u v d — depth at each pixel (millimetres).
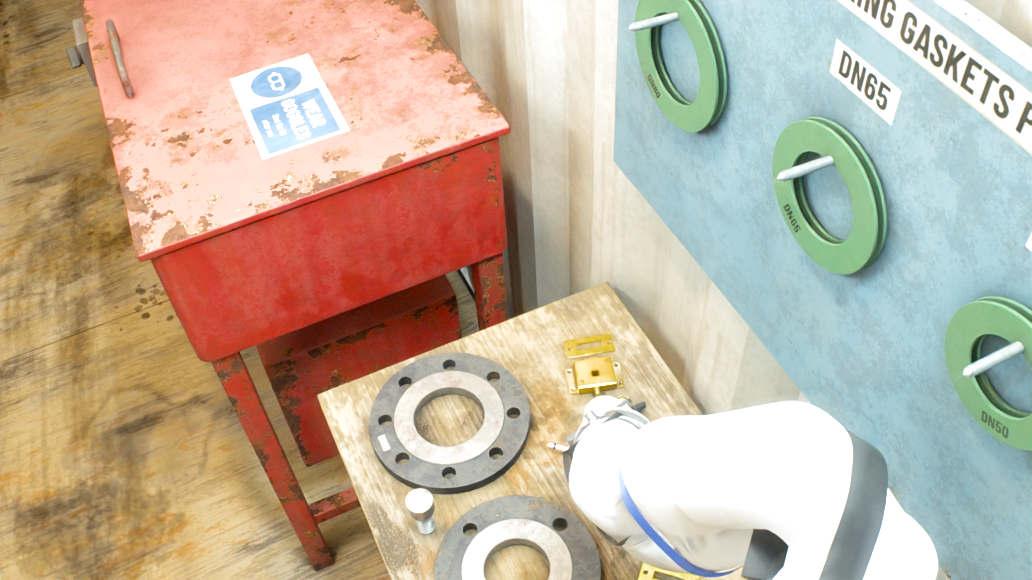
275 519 1901
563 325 1274
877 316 735
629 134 1056
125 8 1484
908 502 781
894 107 630
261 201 1153
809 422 556
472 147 1224
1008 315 575
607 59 1091
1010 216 563
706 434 612
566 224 1536
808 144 718
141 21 1453
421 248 1312
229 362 1317
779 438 550
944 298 651
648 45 905
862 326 760
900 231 672
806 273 813
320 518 1702
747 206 869
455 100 1263
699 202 957
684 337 1256
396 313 1567
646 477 662
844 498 540
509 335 1268
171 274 1152
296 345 1533
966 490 699
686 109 881
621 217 1228
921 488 756
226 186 1176
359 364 1602
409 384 1224
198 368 2170
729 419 602
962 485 702
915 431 738
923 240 651
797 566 559
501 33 1504
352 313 1572
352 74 1317
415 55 1338
